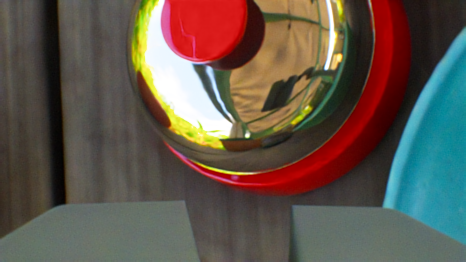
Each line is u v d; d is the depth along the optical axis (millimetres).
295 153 261
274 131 255
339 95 256
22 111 316
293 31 251
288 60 251
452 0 275
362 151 274
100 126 306
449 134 254
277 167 266
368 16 261
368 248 122
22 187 312
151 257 118
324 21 252
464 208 258
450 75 249
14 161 314
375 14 269
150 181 298
